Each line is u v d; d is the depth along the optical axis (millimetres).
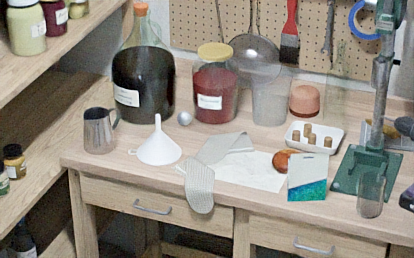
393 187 2170
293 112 2466
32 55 2163
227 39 2543
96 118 2321
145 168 2242
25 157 2375
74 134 2477
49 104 2624
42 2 2208
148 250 2767
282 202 2116
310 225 2106
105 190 2305
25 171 2284
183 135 2380
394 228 2029
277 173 2221
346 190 2139
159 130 2258
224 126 2421
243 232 2221
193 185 2170
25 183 2270
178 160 2274
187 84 2630
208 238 2943
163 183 2200
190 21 2558
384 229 2025
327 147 2294
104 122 2257
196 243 2969
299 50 2473
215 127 2416
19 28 2109
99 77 2772
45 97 2661
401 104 2436
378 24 1959
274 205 2106
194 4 2523
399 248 2068
